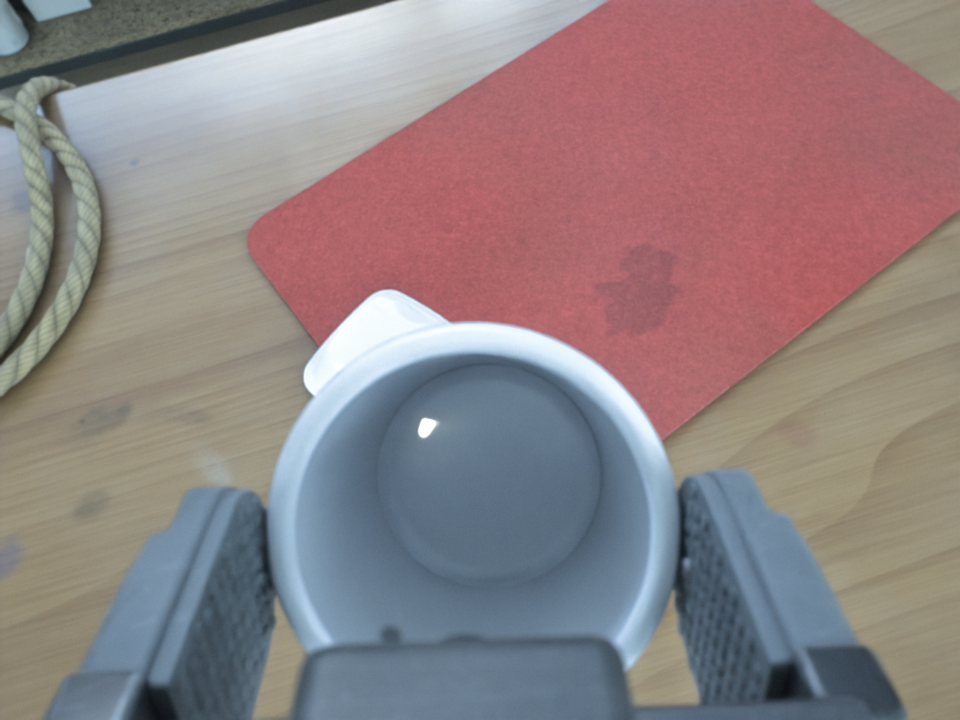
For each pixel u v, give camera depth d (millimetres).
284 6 1745
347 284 412
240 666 140
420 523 250
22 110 459
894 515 340
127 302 423
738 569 124
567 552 245
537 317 393
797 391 368
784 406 365
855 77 442
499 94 460
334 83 479
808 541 338
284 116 471
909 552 332
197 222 442
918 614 322
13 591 359
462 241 417
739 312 385
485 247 414
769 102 439
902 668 314
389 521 247
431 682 74
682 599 155
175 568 126
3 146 481
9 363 399
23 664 345
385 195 435
